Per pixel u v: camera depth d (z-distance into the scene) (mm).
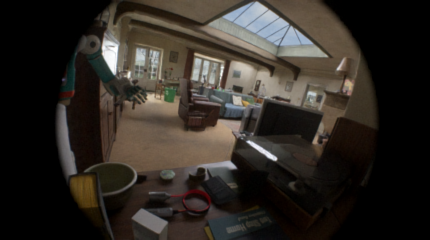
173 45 6437
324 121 2025
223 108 4426
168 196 363
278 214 393
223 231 309
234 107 4632
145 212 219
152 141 2260
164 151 2059
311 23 2458
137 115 3261
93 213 168
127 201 311
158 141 2304
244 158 533
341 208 442
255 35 4847
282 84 7704
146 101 4762
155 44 6058
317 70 5980
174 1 2801
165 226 207
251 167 493
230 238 295
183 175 481
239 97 5323
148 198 359
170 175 447
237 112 4692
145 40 5803
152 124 2938
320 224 368
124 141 2058
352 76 1676
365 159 494
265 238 306
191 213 347
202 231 306
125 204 321
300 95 6805
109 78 620
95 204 171
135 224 211
